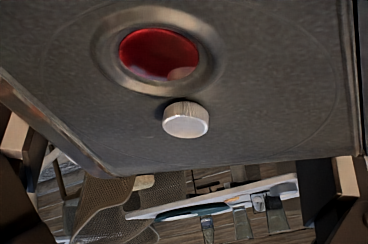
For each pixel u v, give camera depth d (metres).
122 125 0.105
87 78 0.090
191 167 0.123
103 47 0.080
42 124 0.107
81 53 0.084
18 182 0.102
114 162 0.123
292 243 3.000
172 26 0.074
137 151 0.116
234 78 0.087
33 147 0.114
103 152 0.118
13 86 0.095
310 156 0.113
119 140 0.112
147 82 0.090
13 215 0.097
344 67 0.081
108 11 0.074
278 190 1.560
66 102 0.099
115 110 0.100
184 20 0.073
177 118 0.090
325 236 0.124
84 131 0.109
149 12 0.073
